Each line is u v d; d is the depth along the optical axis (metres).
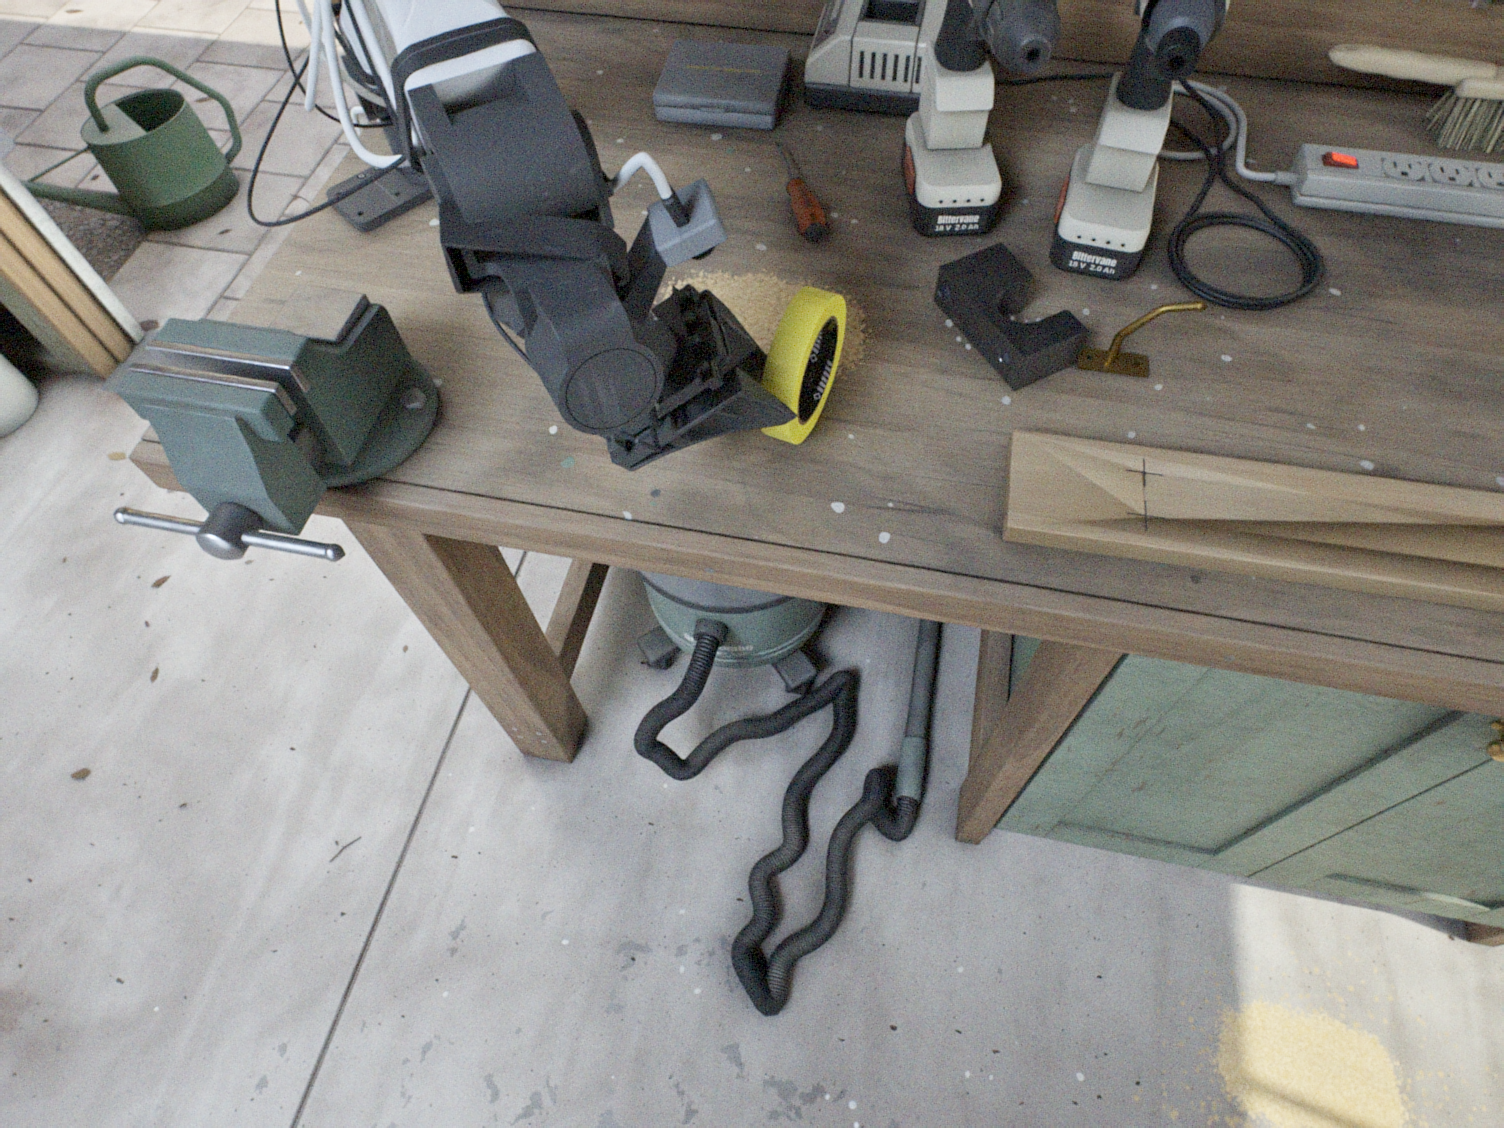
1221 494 0.631
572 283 0.433
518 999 1.303
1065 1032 1.268
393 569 0.963
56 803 1.468
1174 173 0.846
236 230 2.211
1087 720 0.932
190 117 2.112
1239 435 0.682
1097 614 0.605
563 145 0.420
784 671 1.481
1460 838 1.016
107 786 1.481
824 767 1.447
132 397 0.549
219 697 1.561
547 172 0.421
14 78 2.587
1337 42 0.882
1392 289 0.760
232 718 1.540
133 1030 1.291
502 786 1.469
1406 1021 1.266
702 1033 1.276
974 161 0.779
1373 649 0.588
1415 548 0.605
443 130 0.407
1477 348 0.724
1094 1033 1.266
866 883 1.379
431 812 1.449
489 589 1.053
